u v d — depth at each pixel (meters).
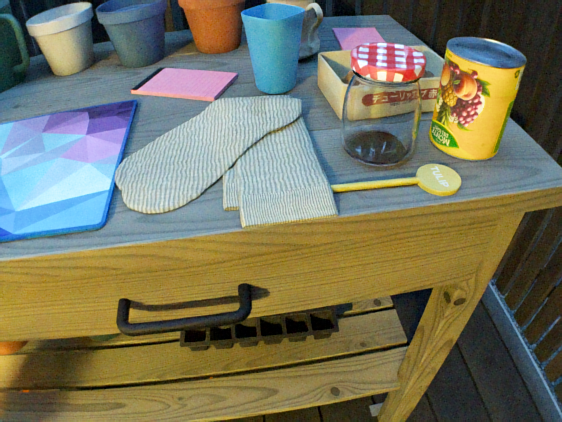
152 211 0.336
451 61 0.342
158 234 0.320
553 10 0.746
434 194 0.346
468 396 0.978
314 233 0.337
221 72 0.537
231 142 0.392
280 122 0.413
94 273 0.345
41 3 0.659
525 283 1.029
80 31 0.551
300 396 0.751
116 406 0.732
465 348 1.085
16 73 0.574
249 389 0.764
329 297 0.425
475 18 0.823
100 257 0.316
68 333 0.403
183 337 0.799
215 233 0.320
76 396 0.743
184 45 0.647
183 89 0.503
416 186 0.355
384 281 0.422
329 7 2.427
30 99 0.532
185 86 0.509
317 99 0.481
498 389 0.982
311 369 0.793
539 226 0.952
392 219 0.341
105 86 0.541
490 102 0.337
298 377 0.781
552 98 0.838
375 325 0.864
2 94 0.560
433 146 0.402
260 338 0.795
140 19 0.522
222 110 0.433
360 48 0.344
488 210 0.355
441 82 0.368
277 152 0.385
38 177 0.378
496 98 0.334
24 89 0.564
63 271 0.321
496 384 0.994
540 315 0.970
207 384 0.772
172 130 0.429
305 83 0.515
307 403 0.740
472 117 0.352
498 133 0.364
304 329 0.854
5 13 0.515
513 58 0.331
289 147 0.391
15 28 0.506
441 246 0.398
